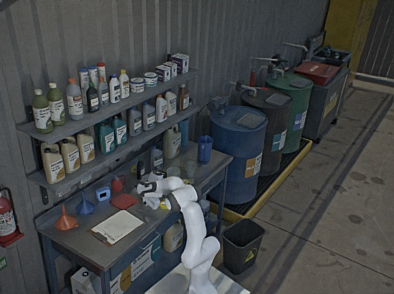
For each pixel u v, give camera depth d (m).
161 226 2.869
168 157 3.441
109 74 2.848
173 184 2.244
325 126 5.845
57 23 2.358
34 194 2.628
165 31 3.238
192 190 2.216
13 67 2.215
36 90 2.157
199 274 2.264
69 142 2.558
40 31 2.260
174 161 3.418
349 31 6.613
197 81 3.883
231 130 3.715
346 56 6.446
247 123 3.859
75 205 2.846
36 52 2.303
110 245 2.521
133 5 2.806
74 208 2.817
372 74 8.194
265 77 5.448
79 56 2.569
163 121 3.225
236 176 3.974
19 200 2.543
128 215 2.771
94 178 3.077
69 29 2.442
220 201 3.772
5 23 2.105
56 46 2.402
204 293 2.308
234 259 3.414
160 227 2.861
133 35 2.900
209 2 3.629
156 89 2.913
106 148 2.713
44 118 2.205
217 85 4.303
